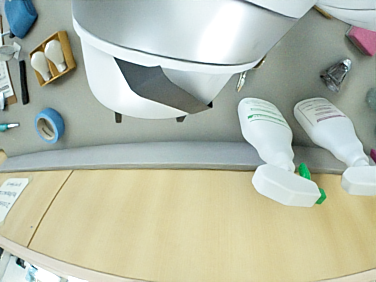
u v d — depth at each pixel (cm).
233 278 24.2
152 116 8.4
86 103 36.6
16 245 24.0
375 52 22.6
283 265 25.2
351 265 23.6
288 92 34.4
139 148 43.4
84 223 30.2
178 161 39.3
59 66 26.0
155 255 26.7
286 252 26.7
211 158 39.9
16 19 12.7
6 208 31.1
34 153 46.8
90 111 38.3
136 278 23.8
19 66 23.3
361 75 27.8
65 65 27.1
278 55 28.8
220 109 38.7
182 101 6.5
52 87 31.8
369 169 19.2
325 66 28.6
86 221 30.6
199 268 25.3
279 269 24.8
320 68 29.2
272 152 24.3
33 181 39.3
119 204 33.8
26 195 35.2
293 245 27.5
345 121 25.8
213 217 31.8
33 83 29.5
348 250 25.7
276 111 32.8
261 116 28.7
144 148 43.3
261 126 27.4
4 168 42.1
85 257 25.4
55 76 28.1
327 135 26.4
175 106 6.9
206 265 25.7
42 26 19.0
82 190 36.5
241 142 44.5
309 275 23.6
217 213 32.4
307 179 21.5
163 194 35.6
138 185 37.5
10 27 13.4
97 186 37.4
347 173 20.5
